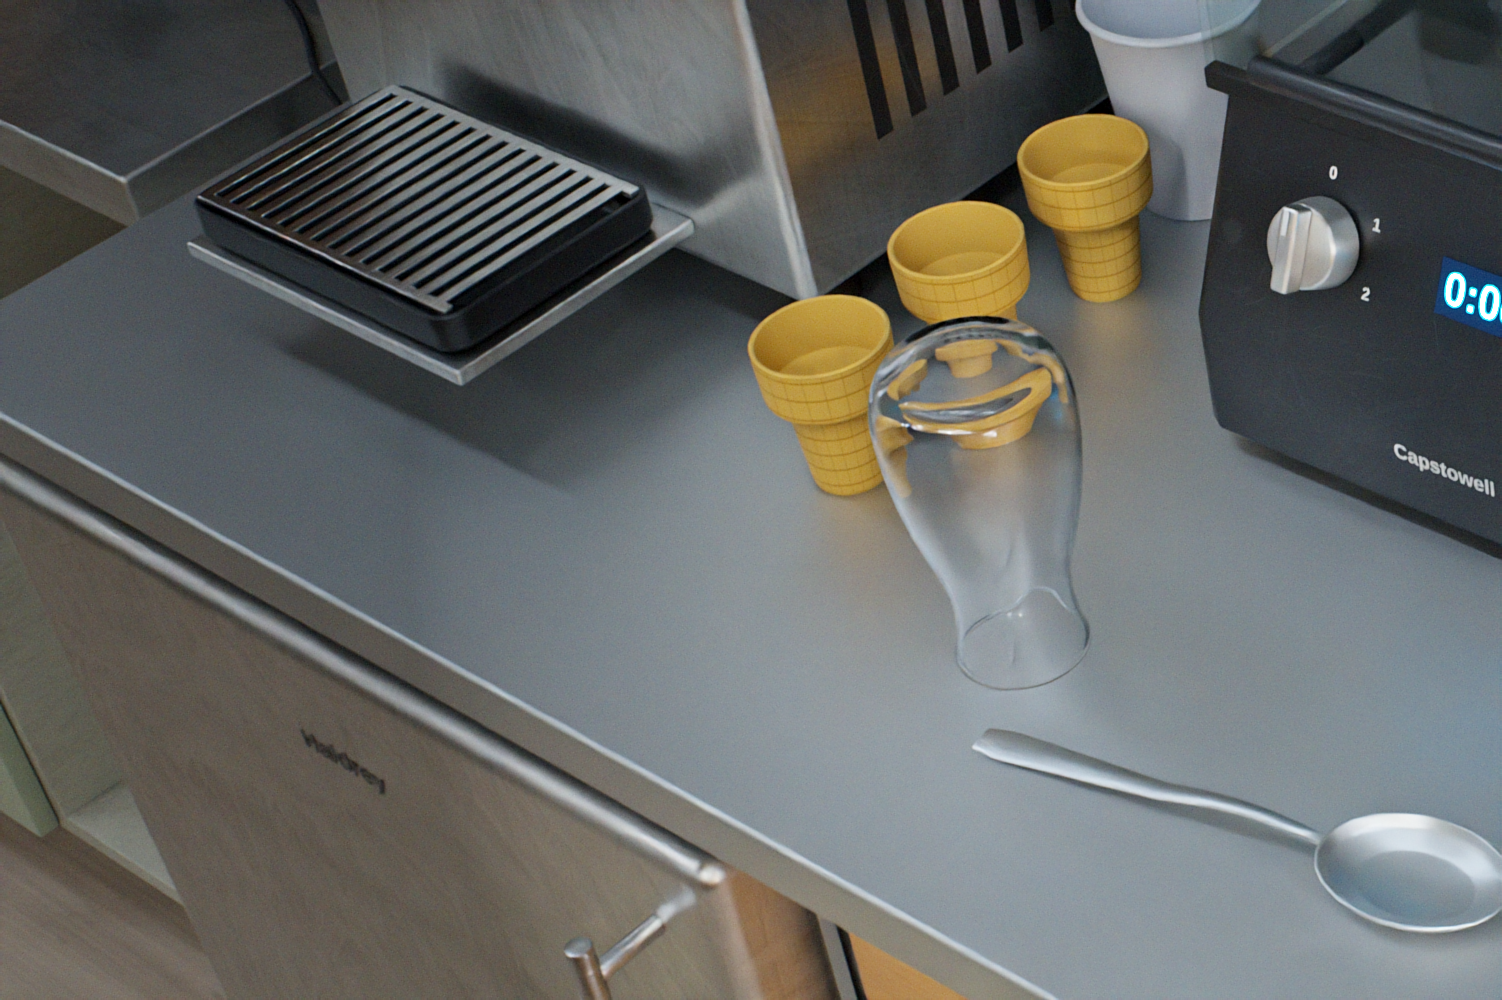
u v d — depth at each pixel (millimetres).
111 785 2463
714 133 1409
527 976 1460
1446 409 1283
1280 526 1347
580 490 1401
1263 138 1310
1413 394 1291
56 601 1574
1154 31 1541
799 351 1382
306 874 1572
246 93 1696
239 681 1477
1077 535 1352
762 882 1242
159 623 1500
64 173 1675
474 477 1414
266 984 1715
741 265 1458
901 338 1475
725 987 1324
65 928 2499
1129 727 1255
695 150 1426
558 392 1461
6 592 2330
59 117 1690
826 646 1307
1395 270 1284
